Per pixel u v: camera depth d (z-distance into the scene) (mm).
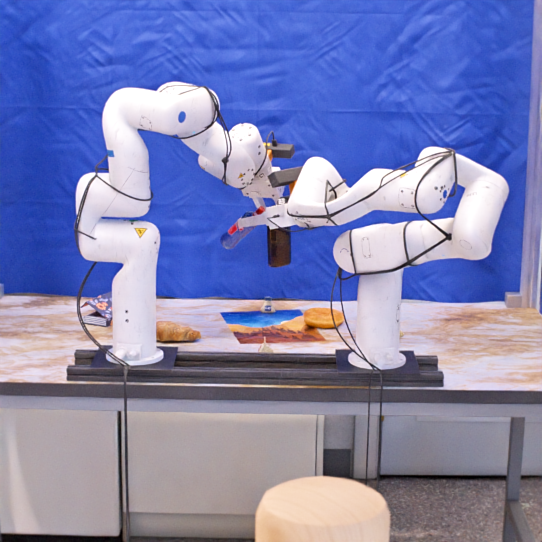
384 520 617
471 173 2814
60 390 3047
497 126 3661
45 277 3783
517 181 3697
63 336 3396
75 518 3973
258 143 3268
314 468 3971
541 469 4568
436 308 3704
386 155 3690
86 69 3625
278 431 3945
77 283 3765
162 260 3768
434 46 3611
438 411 3058
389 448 4553
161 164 3702
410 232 2891
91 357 3168
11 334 3406
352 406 3058
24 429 3908
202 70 3636
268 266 3758
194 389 3042
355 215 2860
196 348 3315
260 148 3282
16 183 3726
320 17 3588
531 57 3609
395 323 3058
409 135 3678
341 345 3356
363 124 3661
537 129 3608
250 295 3767
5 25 3618
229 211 3725
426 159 2796
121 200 2966
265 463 3968
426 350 3323
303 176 2918
